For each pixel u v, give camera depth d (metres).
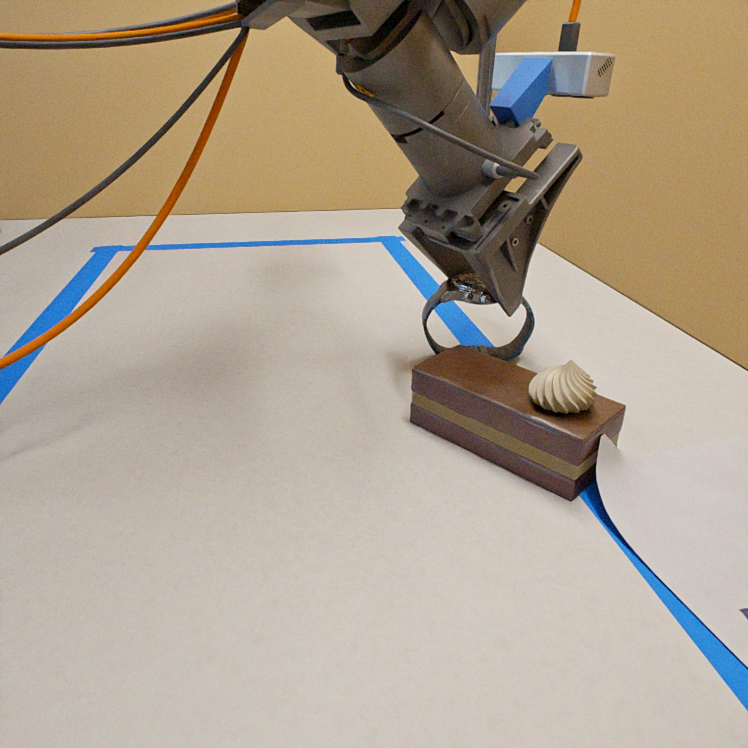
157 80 0.889
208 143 0.938
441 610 0.265
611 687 0.232
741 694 0.230
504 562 0.291
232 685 0.232
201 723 0.219
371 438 0.388
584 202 0.706
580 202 0.715
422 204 0.421
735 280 0.486
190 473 0.353
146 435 0.390
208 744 0.212
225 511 0.323
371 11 0.306
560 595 0.273
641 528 0.308
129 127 0.910
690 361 0.495
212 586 0.276
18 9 0.824
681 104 0.533
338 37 0.347
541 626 0.258
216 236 0.853
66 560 0.290
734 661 0.243
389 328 0.554
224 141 0.940
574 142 0.719
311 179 0.988
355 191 1.009
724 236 0.495
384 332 0.545
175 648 0.247
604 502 0.316
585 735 0.215
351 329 0.551
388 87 0.344
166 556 0.293
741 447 0.378
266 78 0.912
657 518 0.318
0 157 0.898
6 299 0.616
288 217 0.966
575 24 0.391
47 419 0.407
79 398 0.433
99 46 0.327
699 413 0.419
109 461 0.364
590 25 0.667
